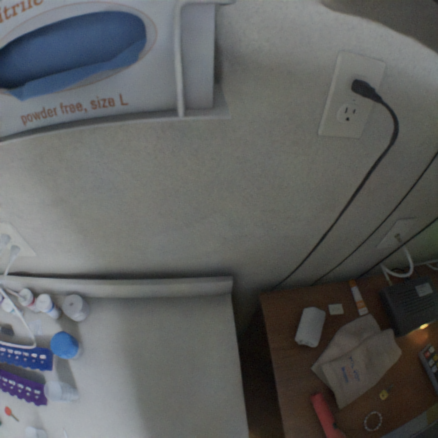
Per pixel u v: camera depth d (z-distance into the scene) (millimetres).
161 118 169
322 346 500
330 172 344
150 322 498
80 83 146
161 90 163
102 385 388
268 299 589
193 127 273
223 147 298
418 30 172
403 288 556
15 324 442
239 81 235
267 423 535
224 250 475
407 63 210
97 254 450
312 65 223
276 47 208
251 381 785
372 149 314
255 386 712
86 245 425
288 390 432
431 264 655
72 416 326
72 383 378
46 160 275
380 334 491
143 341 466
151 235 418
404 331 469
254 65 222
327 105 257
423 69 212
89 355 429
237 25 189
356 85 225
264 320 553
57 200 331
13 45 119
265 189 360
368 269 595
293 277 607
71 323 473
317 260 552
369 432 335
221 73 227
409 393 382
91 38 138
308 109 265
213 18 128
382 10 164
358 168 341
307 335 473
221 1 111
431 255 669
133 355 443
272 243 473
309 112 268
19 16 91
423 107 256
